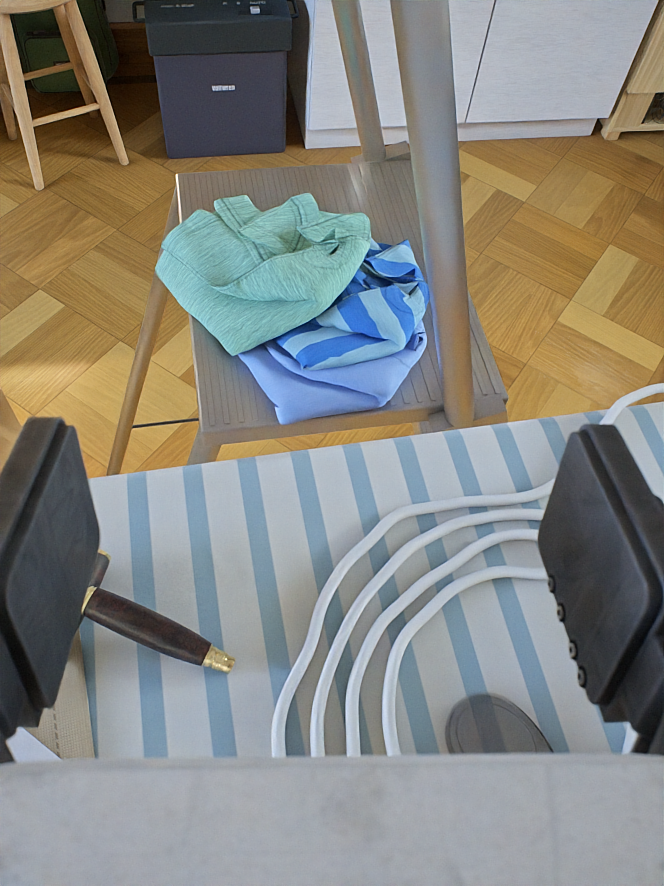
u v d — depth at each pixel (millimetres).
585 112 1967
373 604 358
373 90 666
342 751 320
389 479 397
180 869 61
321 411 547
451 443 412
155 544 367
